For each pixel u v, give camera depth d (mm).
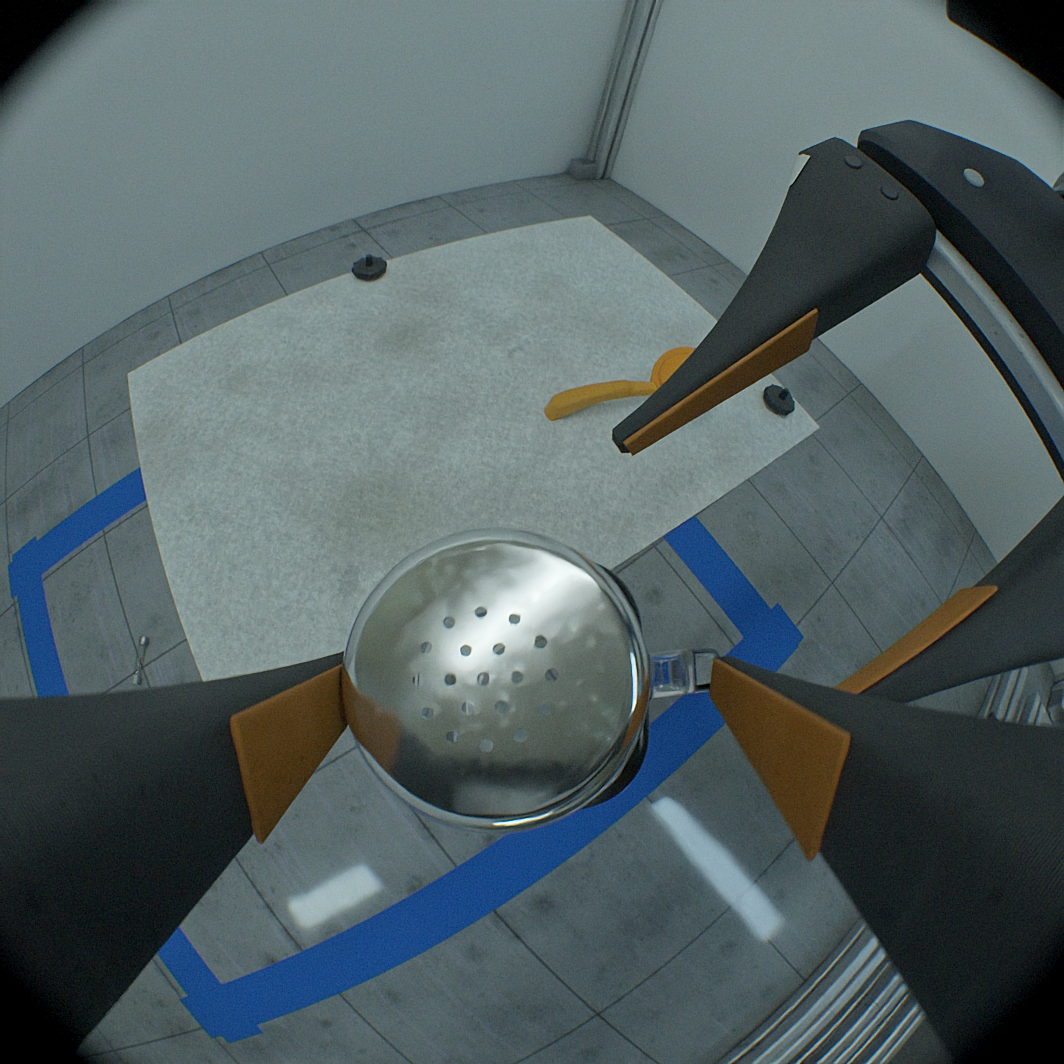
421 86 371
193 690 52
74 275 288
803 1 232
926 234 73
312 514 314
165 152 266
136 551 282
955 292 80
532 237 491
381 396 363
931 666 69
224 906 197
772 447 403
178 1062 121
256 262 428
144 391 336
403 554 312
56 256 257
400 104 379
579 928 228
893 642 341
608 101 494
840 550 371
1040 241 54
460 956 211
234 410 340
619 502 352
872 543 382
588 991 207
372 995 189
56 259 259
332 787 246
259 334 377
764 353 90
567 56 411
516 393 383
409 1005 190
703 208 529
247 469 320
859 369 480
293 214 424
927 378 409
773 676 74
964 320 88
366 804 245
